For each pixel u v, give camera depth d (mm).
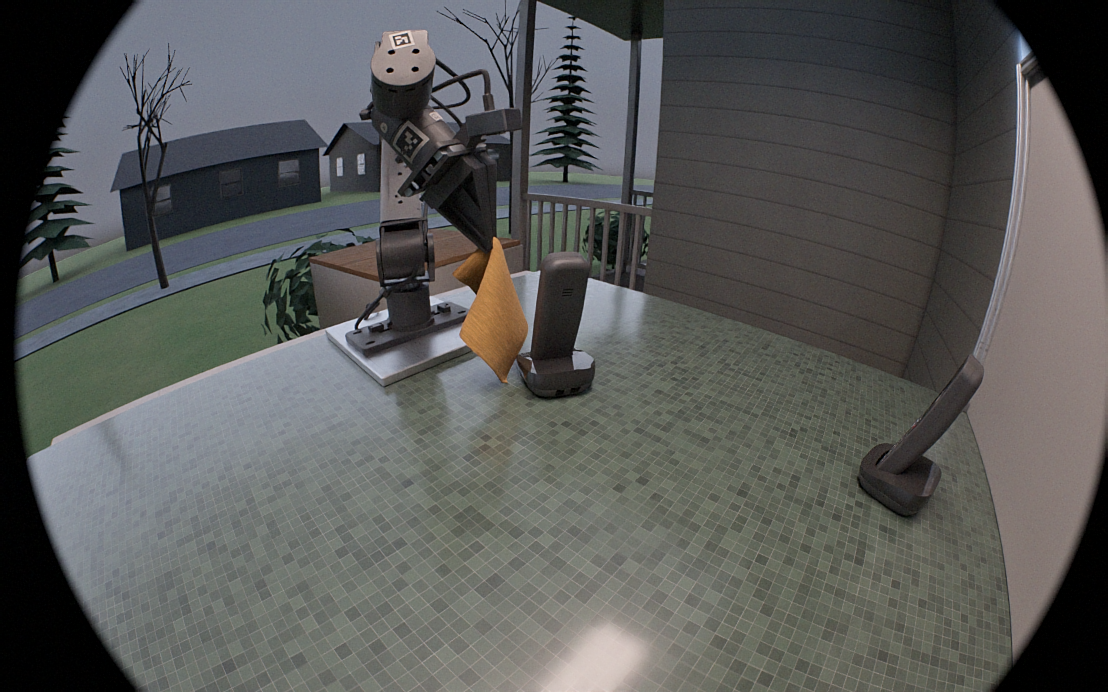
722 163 1897
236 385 419
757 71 1584
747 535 278
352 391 437
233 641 150
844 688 145
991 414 329
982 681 99
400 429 383
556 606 226
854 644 173
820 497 309
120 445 266
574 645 200
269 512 259
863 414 430
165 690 92
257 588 194
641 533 285
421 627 201
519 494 318
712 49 1673
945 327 1073
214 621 156
